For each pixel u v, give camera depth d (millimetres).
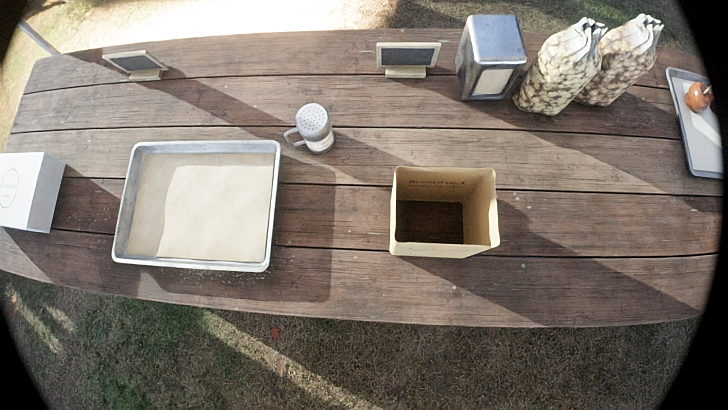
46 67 927
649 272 620
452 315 638
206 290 692
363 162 740
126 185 743
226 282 693
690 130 687
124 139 815
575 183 686
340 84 800
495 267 655
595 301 618
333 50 829
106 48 912
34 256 749
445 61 793
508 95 755
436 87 776
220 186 748
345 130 766
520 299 634
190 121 809
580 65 552
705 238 620
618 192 675
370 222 702
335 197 724
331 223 709
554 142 715
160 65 824
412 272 667
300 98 799
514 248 662
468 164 718
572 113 730
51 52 1163
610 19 1841
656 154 686
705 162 661
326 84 803
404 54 732
